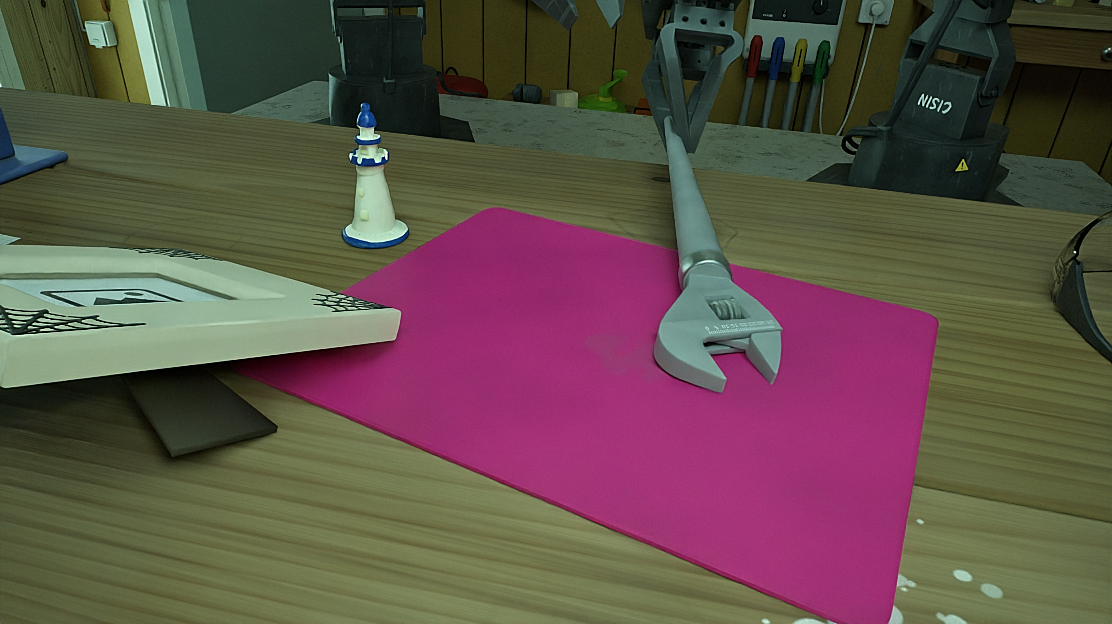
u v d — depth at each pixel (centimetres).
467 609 20.8
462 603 21.0
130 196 46.2
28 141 54.7
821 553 22.8
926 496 25.5
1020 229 47.2
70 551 22.1
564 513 24.2
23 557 21.8
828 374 31.4
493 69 250.0
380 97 81.7
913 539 23.8
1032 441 28.4
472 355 31.6
